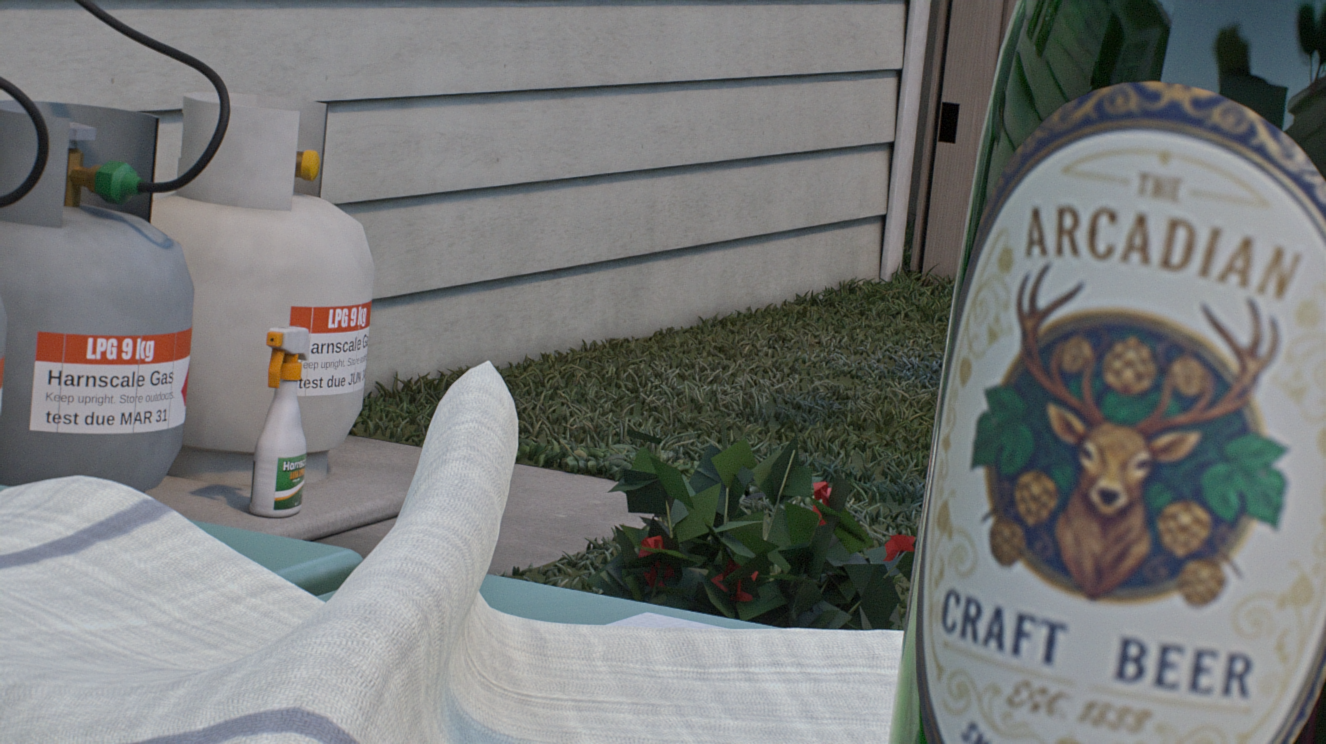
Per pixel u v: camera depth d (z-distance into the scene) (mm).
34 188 4186
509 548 4555
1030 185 426
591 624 710
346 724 504
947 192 7795
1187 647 420
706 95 6737
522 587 737
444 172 5740
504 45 5887
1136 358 418
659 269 6646
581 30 6165
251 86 5127
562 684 629
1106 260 419
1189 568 419
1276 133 414
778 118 7087
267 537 761
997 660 428
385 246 5597
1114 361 419
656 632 665
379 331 5624
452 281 5820
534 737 587
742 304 7039
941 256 7812
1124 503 419
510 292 6058
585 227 6293
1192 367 416
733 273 6987
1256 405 417
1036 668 425
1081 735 423
